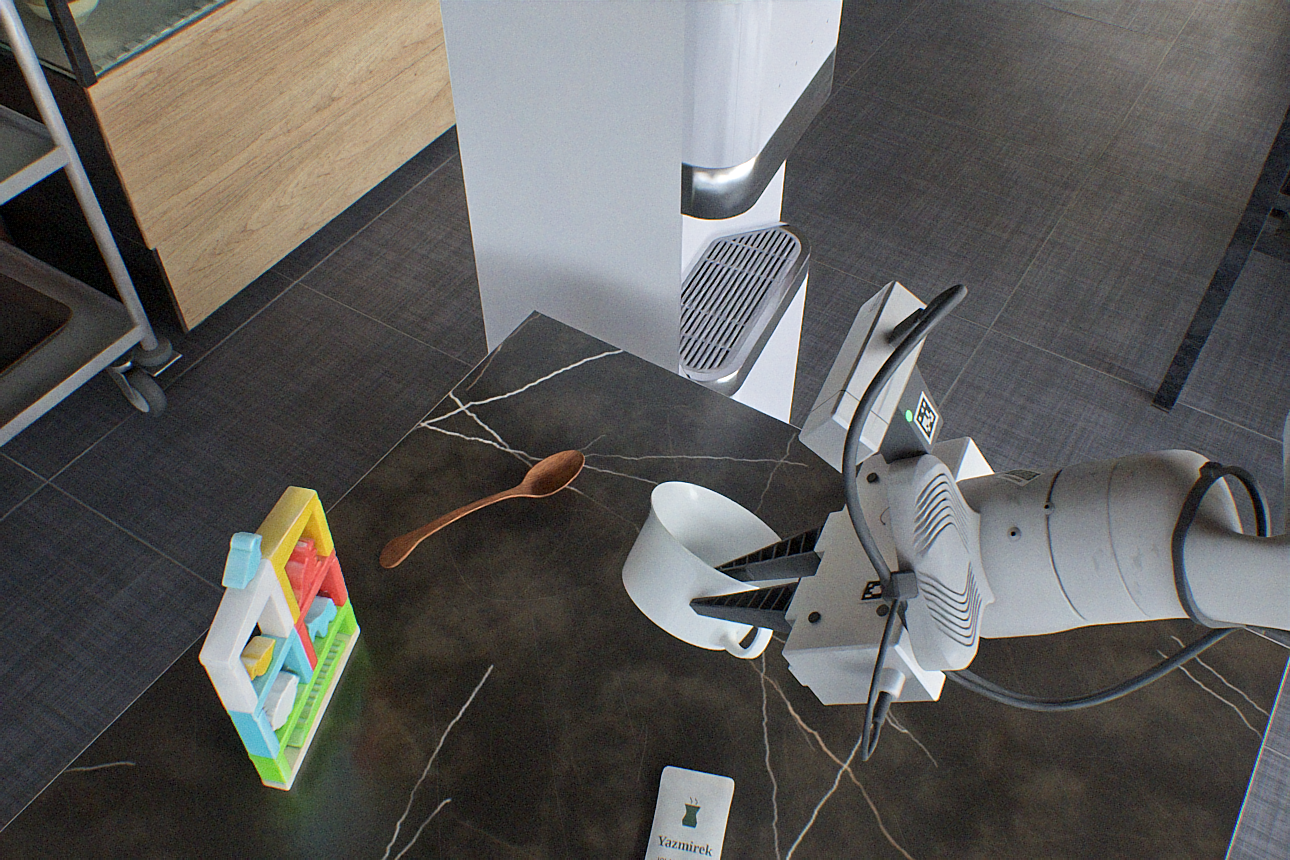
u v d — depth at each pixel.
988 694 0.519
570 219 1.277
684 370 1.377
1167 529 0.471
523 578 1.009
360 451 2.080
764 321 1.431
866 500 0.618
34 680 1.783
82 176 1.767
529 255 1.345
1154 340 2.257
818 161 2.638
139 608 1.867
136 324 1.980
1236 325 2.284
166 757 0.902
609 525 1.046
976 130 2.714
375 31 2.329
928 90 2.823
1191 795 0.879
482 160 1.275
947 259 2.416
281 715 0.854
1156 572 0.476
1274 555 0.434
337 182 2.411
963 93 2.814
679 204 1.193
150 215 2.037
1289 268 2.394
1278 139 1.770
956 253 2.428
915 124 2.731
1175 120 2.738
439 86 2.567
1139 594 0.486
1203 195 2.552
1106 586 0.493
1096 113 2.758
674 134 1.136
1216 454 2.069
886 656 0.532
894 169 2.618
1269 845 1.609
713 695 0.935
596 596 0.997
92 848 0.856
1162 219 2.499
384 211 2.527
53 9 1.742
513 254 1.356
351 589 1.003
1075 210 2.520
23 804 1.654
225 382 2.193
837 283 2.368
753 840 0.858
